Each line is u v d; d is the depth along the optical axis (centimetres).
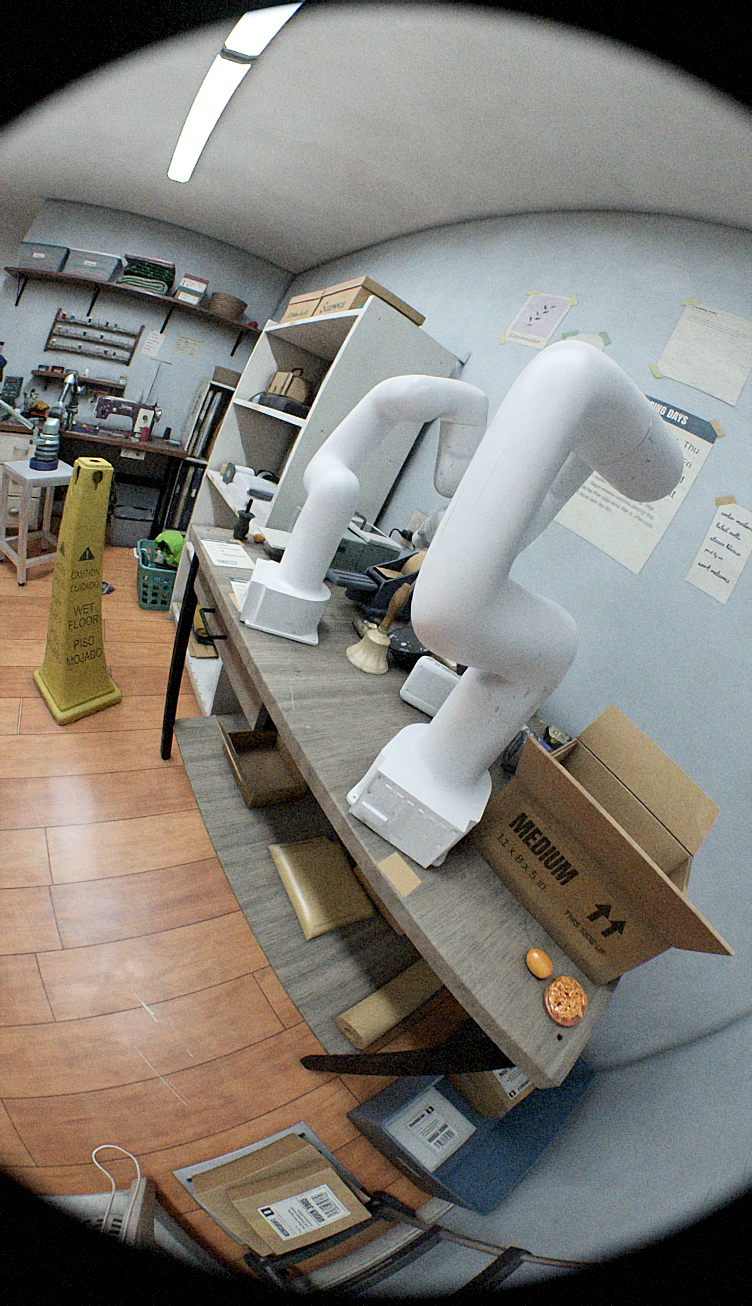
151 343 186.8
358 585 79.5
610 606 73.4
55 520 208.8
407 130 43.4
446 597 25.5
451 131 40.3
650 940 25.2
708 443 54.0
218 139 46.1
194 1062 47.0
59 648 100.9
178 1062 45.0
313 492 54.2
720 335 44.9
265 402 118.8
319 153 61.1
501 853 39.0
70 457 203.1
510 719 33.3
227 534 89.7
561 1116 40.5
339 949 78.9
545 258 72.9
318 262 174.7
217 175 74.5
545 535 84.3
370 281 81.8
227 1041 56.1
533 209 69.2
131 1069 37.0
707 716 57.6
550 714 83.3
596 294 65.0
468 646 26.9
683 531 60.9
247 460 162.3
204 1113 35.4
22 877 60.1
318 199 97.6
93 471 81.2
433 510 109.2
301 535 56.8
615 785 47.7
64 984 45.6
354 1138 40.9
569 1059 19.5
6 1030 24.4
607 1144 23.3
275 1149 30.5
